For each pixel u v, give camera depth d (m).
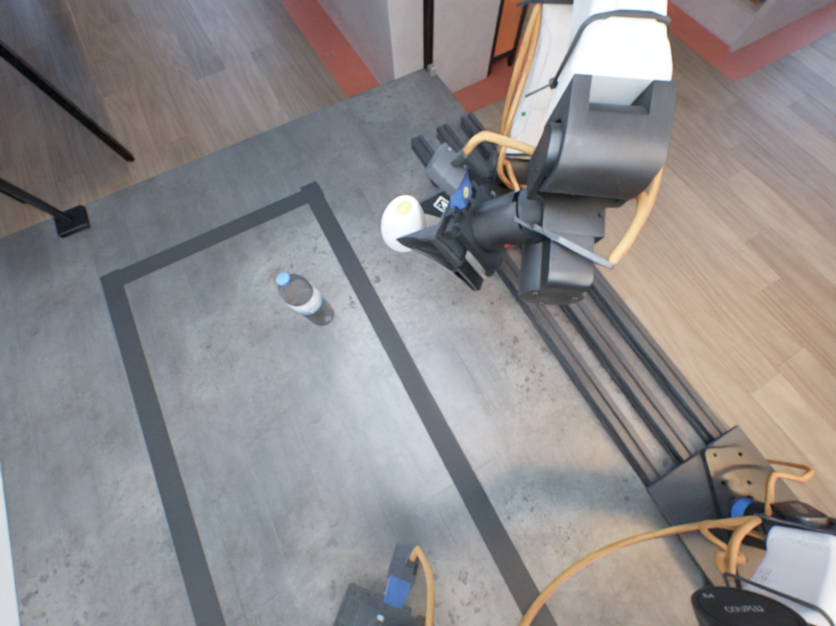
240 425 0.541
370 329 0.591
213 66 1.922
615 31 0.195
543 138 0.227
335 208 0.675
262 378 0.565
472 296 0.610
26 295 0.619
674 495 0.471
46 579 0.475
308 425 0.540
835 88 1.824
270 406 0.550
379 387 0.558
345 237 0.653
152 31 2.025
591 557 0.386
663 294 1.440
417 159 0.714
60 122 1.792
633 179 0.208
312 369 0.569
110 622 0.458
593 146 0.198
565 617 0.456
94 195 1.635
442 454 0.524
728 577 0.280
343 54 1.945
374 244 0.647
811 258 1.490
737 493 0.462
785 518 0.378
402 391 0.556
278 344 0.584
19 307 0.611
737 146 1.700
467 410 0.545
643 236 1.534
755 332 1.382
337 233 0.656
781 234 1.531
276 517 0.498
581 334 0.579
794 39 1.954
